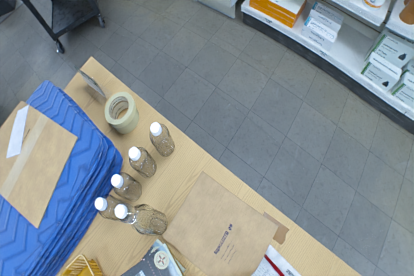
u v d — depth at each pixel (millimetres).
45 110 623
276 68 1649
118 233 631
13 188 531
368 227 1168
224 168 675
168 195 661
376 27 1361
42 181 533
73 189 535
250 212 616
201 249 592
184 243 602
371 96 1408
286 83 1593
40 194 521
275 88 1586
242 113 1538
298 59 1664
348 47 1432
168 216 638
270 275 550
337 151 1369
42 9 2384
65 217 523
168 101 1631
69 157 558
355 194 1252
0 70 2055
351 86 1494
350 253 1131
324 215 1235
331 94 1526
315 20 1430
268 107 1536
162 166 696
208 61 1729
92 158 561
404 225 1141
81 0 1981
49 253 526
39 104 639
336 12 1389
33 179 536
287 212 1272
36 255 484
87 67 890
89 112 801
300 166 1364
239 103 1568
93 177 577
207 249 591
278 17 1540
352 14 1428
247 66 1678
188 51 1788
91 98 824
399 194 1210
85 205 574
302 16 1573
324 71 1601
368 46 1422
